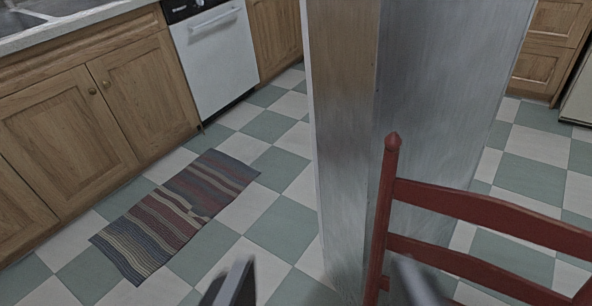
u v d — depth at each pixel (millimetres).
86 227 1683
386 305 1239
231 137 2171
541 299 553
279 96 2524
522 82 2135
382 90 578
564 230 469
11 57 1248
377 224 635
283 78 2741
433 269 1259
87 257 1544
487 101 760
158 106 1845
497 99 776
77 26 1361
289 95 2524
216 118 2359
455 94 686
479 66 670
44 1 1641
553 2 1817
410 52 558
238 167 1930
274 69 2599
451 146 799
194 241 1565
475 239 1456
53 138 1458
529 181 1685
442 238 1119
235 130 2229
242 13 2127
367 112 613
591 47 1790
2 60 1229
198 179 1882
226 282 111
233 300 101
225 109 2398
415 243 623
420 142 726
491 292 1275
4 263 1512
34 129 1387
